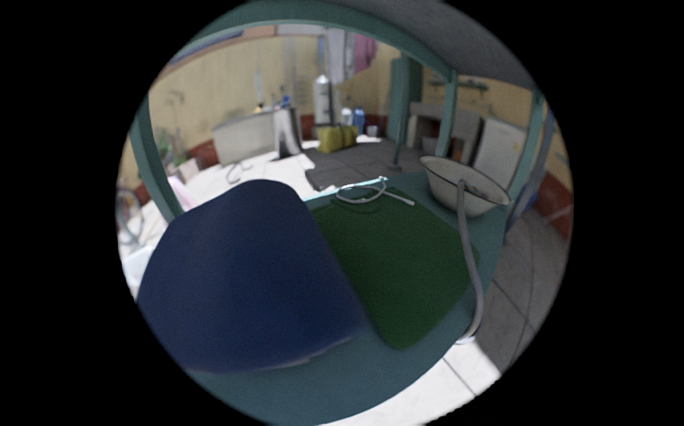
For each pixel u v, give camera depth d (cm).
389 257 20.8
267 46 109.4
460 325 10.1
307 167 122.1
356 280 17.3
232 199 12.0
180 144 124.8
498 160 87.2
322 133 151.3
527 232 40.8
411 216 29.0
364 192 39.7
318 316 5.3
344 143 172.8
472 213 26.2
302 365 8.4
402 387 5.3
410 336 10.1
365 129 335.0
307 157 151.6
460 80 103.7
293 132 139.4
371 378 7.1
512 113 57.4
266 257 7.4
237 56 93.6
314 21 9.1
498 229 23.9
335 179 98.3
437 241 22.5
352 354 10.1
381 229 26.2
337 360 9.4
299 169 118.9
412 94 178.9
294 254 8.8
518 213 31.6
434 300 13.6
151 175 7.8
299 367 8.1
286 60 150.7
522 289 17.5
